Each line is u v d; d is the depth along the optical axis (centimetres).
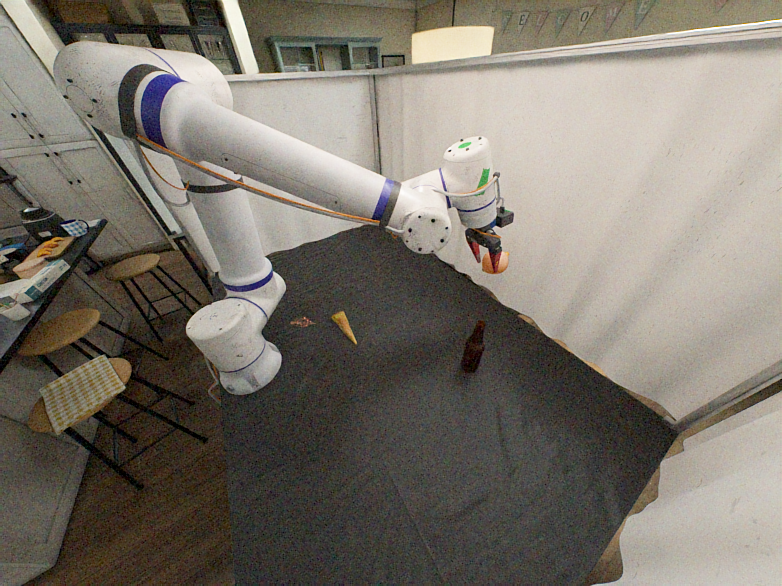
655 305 65.5
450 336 97.4
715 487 44.0
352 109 133.9
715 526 36.5
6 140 226.2
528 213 85.0
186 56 49.3
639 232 62.6
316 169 42.9
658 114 52.6
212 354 71.2
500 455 66.4
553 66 65.2
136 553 115.5
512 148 82.0
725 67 44.0
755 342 53.8
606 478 61.7
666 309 63.3
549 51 61.5
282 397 81.5
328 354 93.6
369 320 105.9
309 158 42.8
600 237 69.0
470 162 52.1
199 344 68.5
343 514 58.8
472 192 53.0
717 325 56.7
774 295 48.9
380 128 142.1
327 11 337.7
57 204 262.2
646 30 206.5
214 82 52.8
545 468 63.8
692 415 64.0
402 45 406.2
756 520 32.2
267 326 105.8
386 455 67.6
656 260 60.8
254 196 131.1
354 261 141.0
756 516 32.4
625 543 51.6
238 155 41.5
